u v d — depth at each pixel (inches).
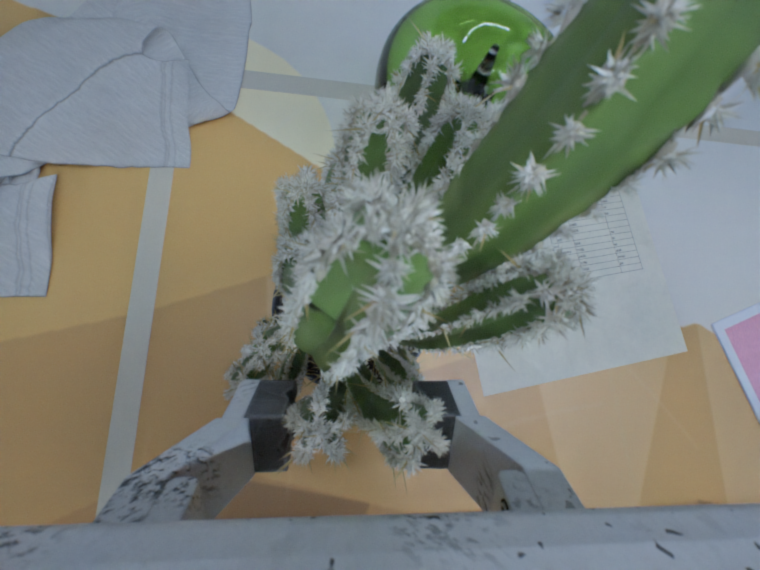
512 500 2.48
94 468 10.07
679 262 13.58
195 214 11.71
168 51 11.74
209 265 11.47
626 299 13.01
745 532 2.03
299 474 10.67
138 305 10.98
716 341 13.16
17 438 9.98
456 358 11.88
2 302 10.56
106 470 10.09
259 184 12.16
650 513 2.15
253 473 3.40
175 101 11.71
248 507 10.35
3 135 10.57
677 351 12.87
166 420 10.51
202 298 11.26
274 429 3.28
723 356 13.08
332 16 13.72
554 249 13.03
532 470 2.73
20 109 10.78
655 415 12.35
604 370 12.43
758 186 14.69
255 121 12.56
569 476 11.62
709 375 12.87
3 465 9.83
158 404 10.56
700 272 13.61
